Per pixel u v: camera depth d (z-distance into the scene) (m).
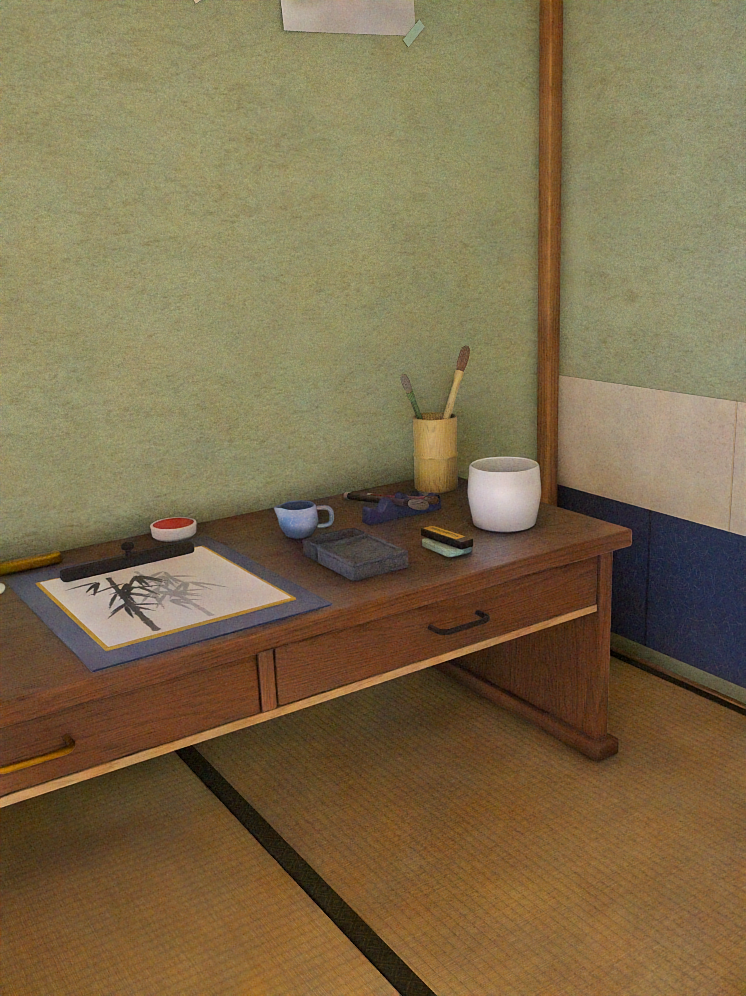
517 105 1.837
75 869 1.367
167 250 1.525
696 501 1.757
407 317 1.799
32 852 1.408
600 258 1.845
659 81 1.662
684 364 1.726
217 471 1.651
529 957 1.171
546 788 1.519
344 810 1.483
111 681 1.081
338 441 1.772
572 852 1.363
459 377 1.758
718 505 1.718
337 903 1.278
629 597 1.940
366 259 1.726
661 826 1.413
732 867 1.318
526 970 1.151
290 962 1.178
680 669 1.863
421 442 1.733
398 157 1.719
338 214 1.677
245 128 1.554
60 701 1.053
